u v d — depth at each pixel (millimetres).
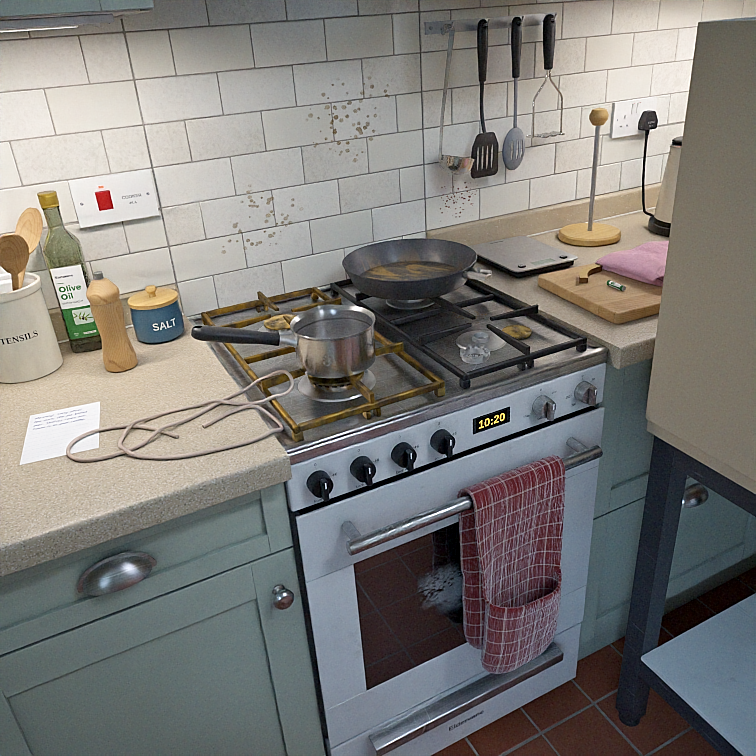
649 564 1327
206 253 1436
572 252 1642
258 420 1034
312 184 1483
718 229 982
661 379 1154
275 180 1442
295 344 1092
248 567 1039
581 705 1595
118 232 1341
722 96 923
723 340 1023
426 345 1272
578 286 1381
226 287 1484
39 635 922
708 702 1322
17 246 1076
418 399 1095
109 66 1226
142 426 1030
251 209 1443
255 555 1036
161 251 1392
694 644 1442
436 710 1344
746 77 887
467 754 1507
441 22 1470
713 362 1050
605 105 1756
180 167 1347
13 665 921
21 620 909
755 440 1019
